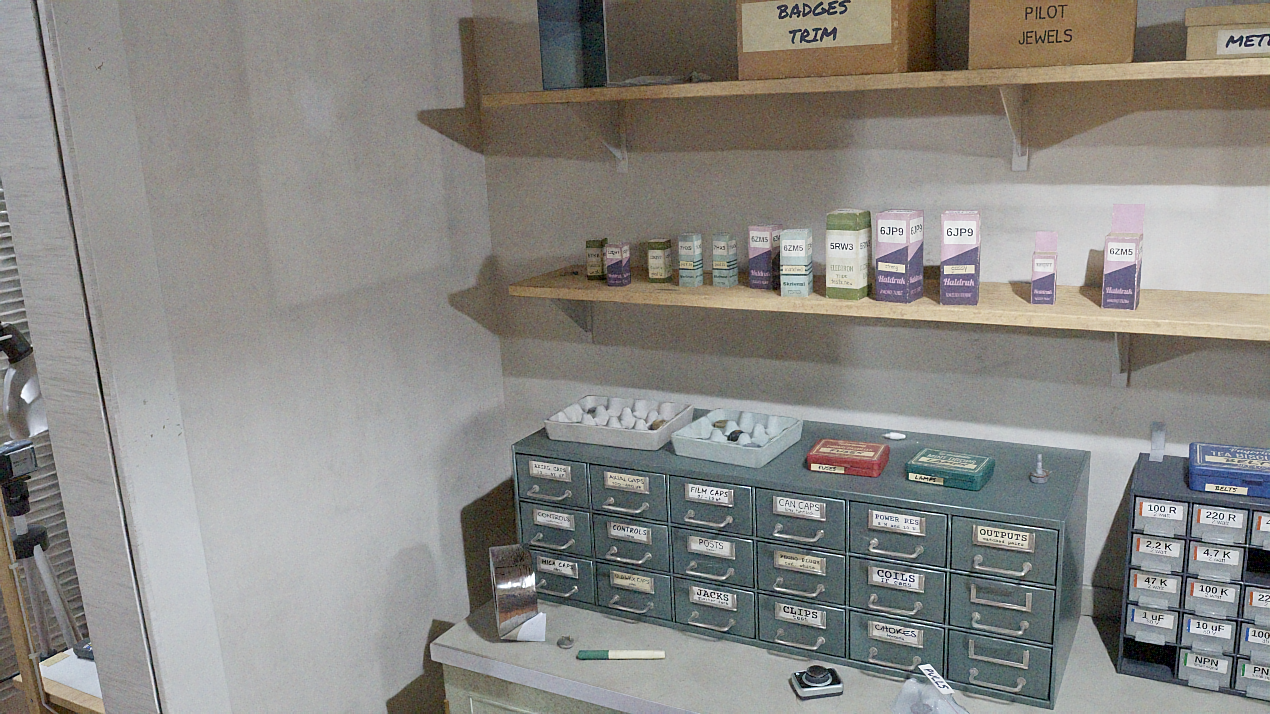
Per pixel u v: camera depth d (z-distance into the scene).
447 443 2.015
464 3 1.961
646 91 1.587
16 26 1.274
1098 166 1.536
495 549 1.710
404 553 1.929
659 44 1.819
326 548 1.755
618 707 1.557
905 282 1.514
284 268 1.632
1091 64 1.321
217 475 1.548
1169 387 1.560
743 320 1.868
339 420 1.760
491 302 2.104
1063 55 1.331
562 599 1.815
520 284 1.828
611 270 1.759
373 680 1.879
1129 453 1.610
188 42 1.449
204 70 1.476
